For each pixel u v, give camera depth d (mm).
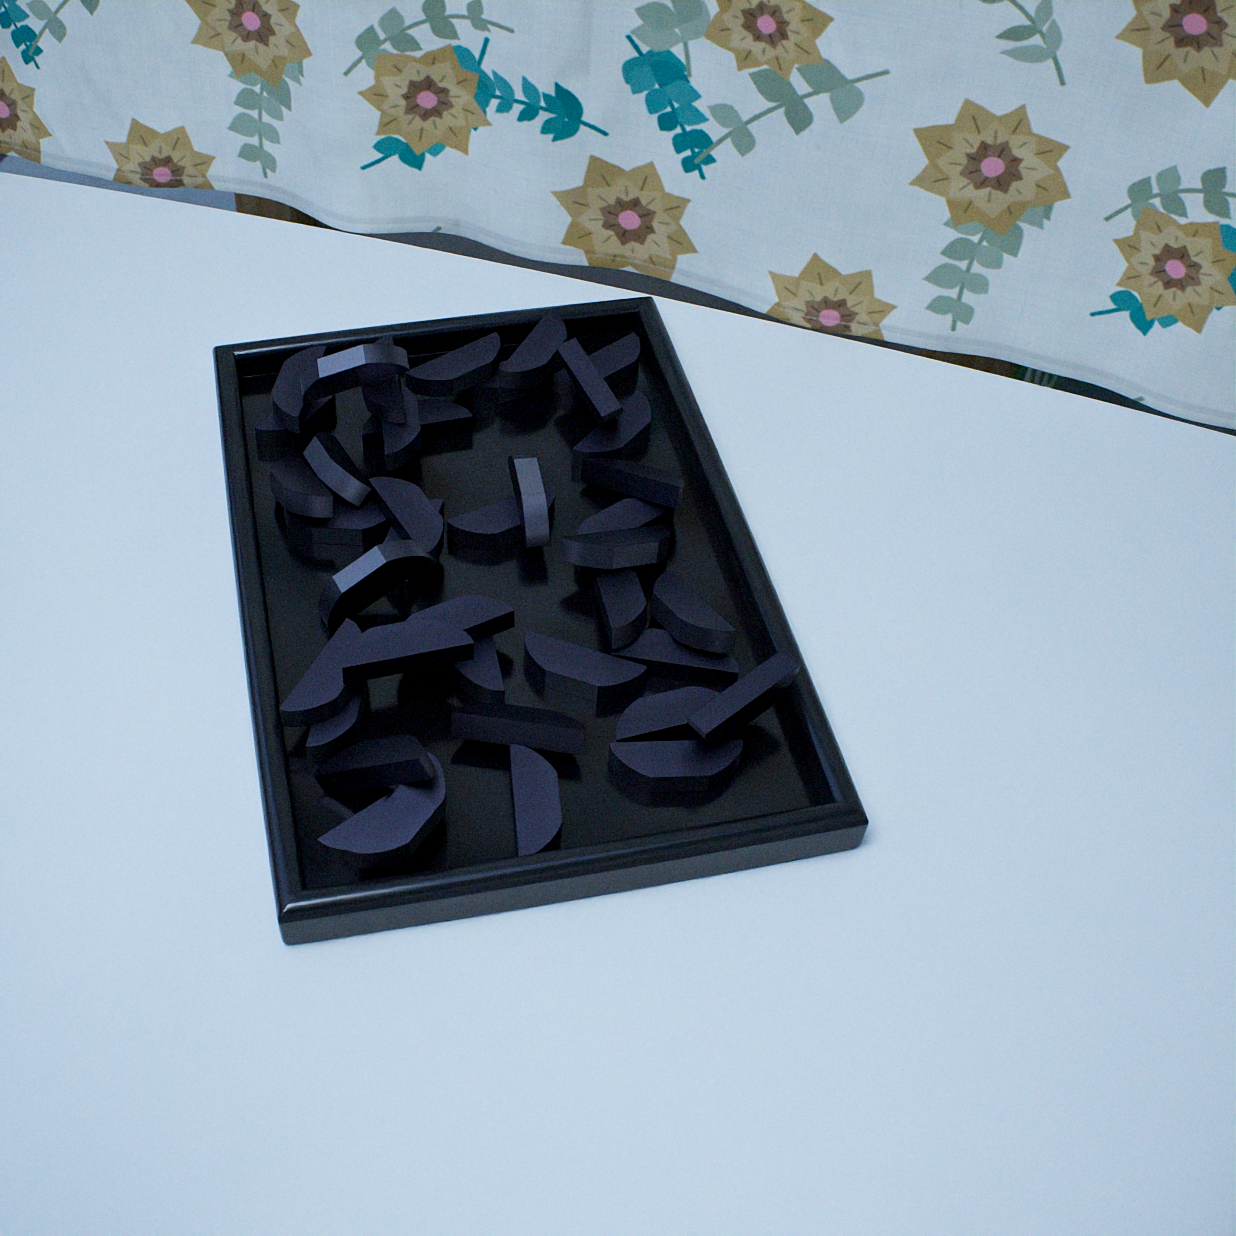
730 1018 516
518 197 763
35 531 650
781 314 761
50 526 652
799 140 690
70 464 678
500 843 551
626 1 673
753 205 726
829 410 720
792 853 553
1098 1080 502
